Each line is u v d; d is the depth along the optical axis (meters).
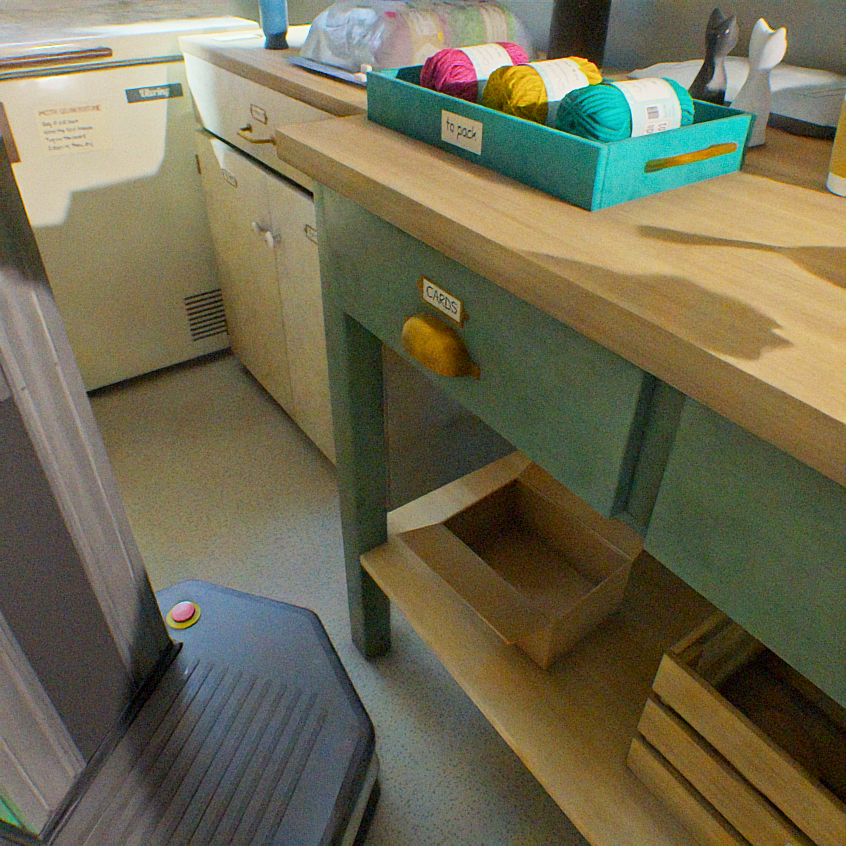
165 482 1.601
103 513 0.763
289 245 1.349
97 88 1.499
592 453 0.508
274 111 1.210
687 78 0.846
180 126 1.641
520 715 0.859
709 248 0.490
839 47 0.961
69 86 1.466
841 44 0.958
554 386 0.518
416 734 1.125
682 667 0.670
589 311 0.441
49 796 0.752
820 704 0.864
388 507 1.418
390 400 1.266
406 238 0.619
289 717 0.880
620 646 0.942
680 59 1.162
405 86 0.686
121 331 1.801
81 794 0.792
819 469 0.346
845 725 0.842
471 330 0.583
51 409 0.661
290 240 1.337
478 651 0.932
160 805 0.789
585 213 0.541
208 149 1.551
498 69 0.642
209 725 0.868
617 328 0.426
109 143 1.567
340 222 0.713
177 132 1.643
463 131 0.636
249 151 1.364
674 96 0.590
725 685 0.884
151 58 1.533
